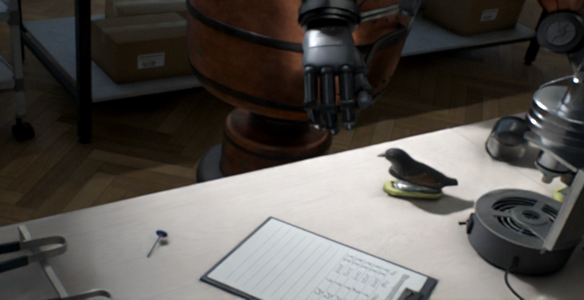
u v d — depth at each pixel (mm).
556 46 1057
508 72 3803
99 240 925
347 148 2953
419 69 3706
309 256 937
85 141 2759
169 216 983
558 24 1051
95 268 880
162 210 993
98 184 2548
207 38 1338
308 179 1099
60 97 3041
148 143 2813
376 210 1050
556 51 1057
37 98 3012
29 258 831
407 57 3399
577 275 975
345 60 772
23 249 855
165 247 928
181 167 2698
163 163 2707
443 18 3686
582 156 881
